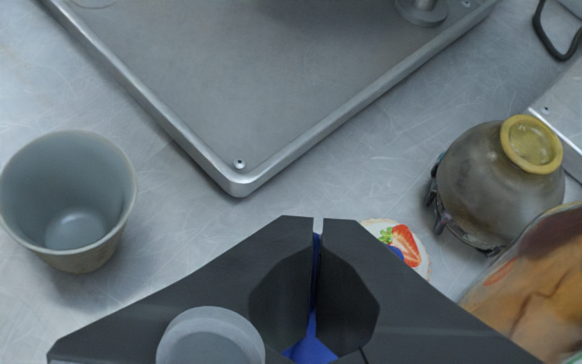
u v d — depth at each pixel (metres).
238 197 0.485
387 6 0.622
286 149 0.474
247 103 0.527
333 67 0.565
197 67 0.538
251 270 0.136
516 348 0.108
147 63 0.532
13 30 0.534
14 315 0.404
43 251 0.353
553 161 0.431
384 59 0.581
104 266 0.435
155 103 0.476
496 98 0.592
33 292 0.415
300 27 0.585
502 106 0.588
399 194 0.512
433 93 0.580
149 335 0.107
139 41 0.543
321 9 0.603
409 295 0.128
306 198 0.495
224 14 0.577
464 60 0.612
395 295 0.127
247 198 0.486
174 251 0.451
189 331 0.090
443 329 0.114
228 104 0.523
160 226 0.460
